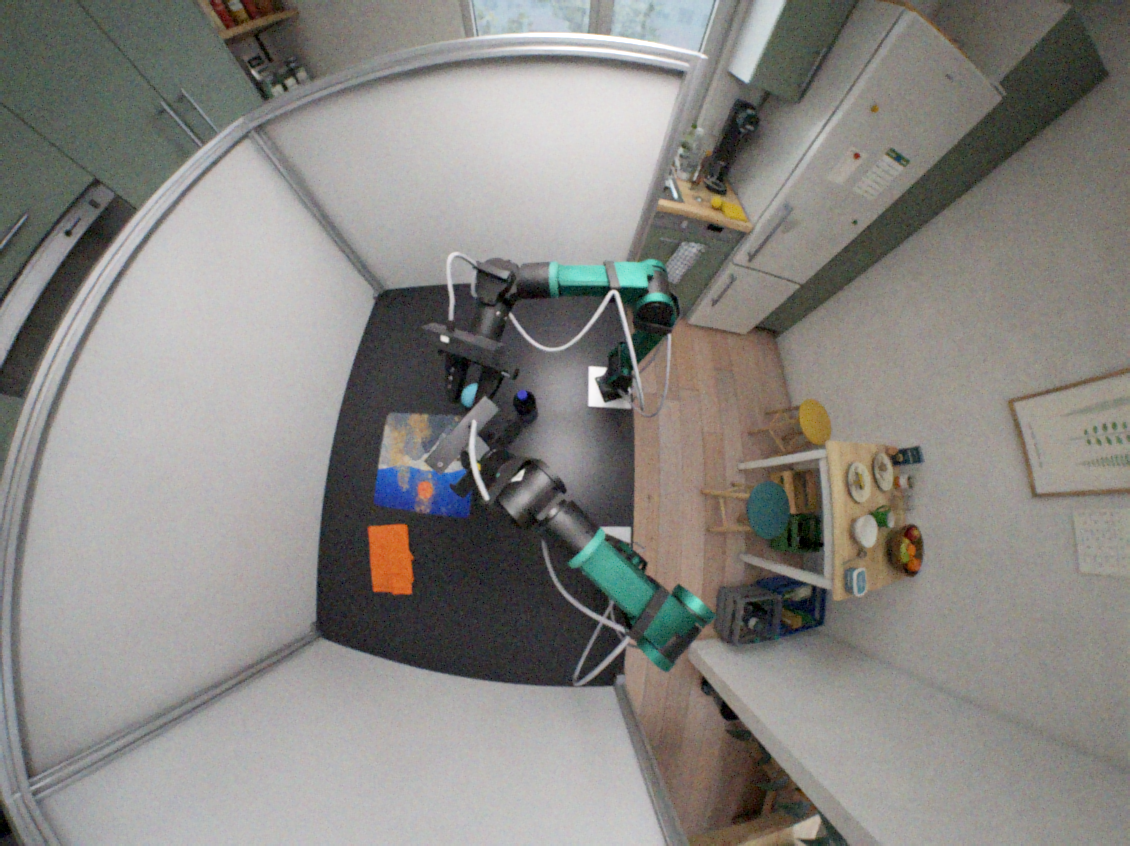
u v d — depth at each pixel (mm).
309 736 259
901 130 336
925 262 645
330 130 320
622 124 365
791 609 1253
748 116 656
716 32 492
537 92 315
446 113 341
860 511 794
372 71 232
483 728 395
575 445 730
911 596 666
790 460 1129
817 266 1036
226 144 215
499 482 281
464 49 228
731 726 1114
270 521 477
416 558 642
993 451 433
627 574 246
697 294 1587
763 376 1775
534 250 731
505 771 297
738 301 1480
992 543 391
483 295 347
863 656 779
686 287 1540
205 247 265
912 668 540
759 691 791
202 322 296
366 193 489
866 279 997
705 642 1272
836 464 849
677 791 979
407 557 631
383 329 827
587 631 602
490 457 337
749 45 445
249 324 401
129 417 187
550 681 561
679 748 1088
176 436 267
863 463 850
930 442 706
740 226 992
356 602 598
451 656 573
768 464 1296
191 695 193
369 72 232
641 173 466
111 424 160
